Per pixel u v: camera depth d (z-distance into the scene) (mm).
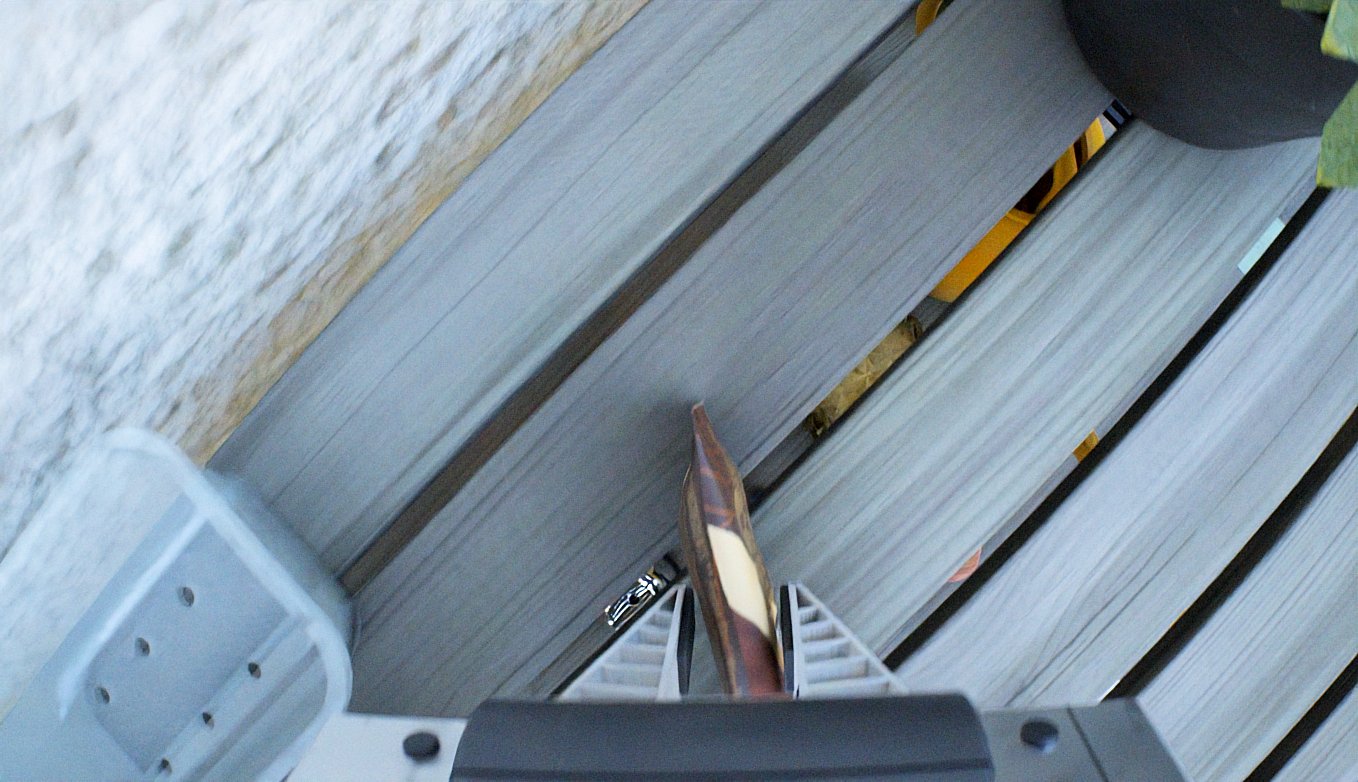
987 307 251
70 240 193
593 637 602
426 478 262
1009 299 250
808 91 253
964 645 252
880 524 254
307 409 263
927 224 252
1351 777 244
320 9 205
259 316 315
